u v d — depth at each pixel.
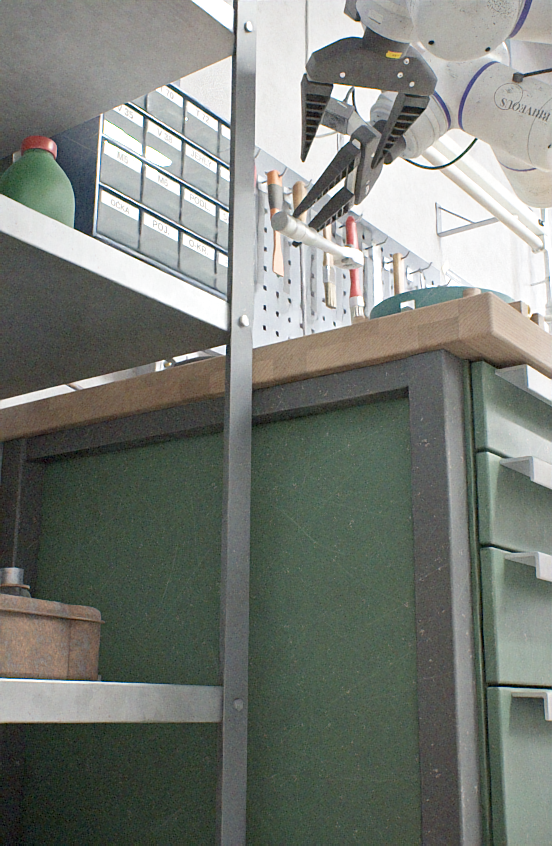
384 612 1.023
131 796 1.160
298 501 1.114
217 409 1.163
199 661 1.146
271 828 1.044
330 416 1.114
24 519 1.326
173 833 1.114
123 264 0.972
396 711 0.991
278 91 2.098
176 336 1.098
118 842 1.156
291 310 1.974
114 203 1.429
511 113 1.364
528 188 1.510
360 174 1.420
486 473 0.992
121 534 1.260
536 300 3.053
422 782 0.916
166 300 1.013
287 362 1.099
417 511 0.979
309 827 1.019
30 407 1.334
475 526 0.987
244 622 1.023
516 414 1.066
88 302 1.009
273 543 1.122
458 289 1.096
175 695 0.936
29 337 1.105
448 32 1.002
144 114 1.515
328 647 1.052
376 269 2.202
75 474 1.332
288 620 1.088
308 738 1.042
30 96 1.305
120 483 1.280
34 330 1.085
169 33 1.181
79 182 1.427
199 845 1.091
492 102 1.379
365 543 1.053
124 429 1.244
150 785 1.147
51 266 0.927
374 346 1.038
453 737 0.908
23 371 1.217
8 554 1.311
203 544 1.180
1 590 0.969
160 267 1.486
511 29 1.010
